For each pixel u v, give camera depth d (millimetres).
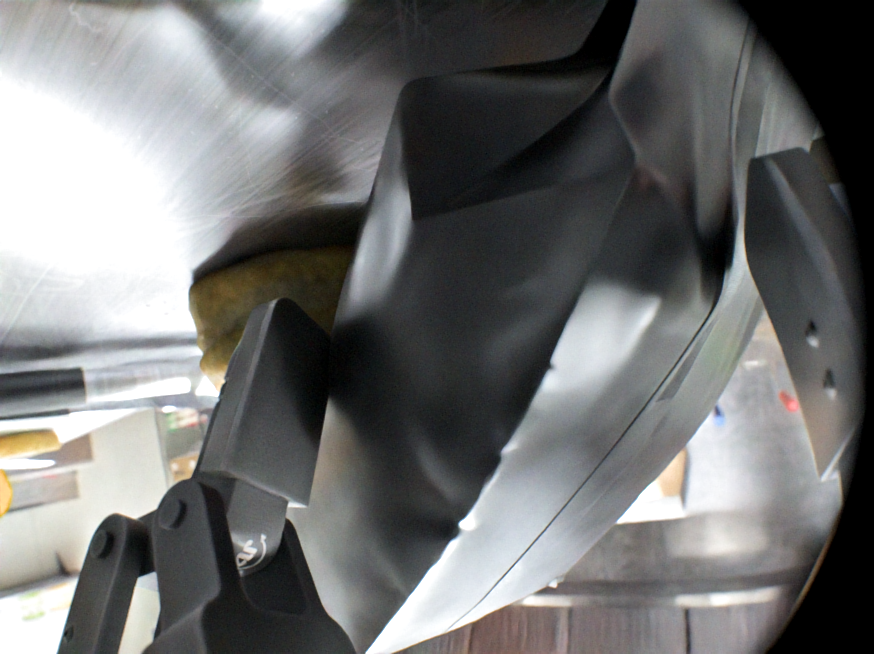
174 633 52
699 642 1542
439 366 67
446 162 70
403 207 73
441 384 67
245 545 73
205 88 73
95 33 57
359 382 84
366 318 81
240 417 75
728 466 1675
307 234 142
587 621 1888
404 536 81
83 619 68
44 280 128
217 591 57
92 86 66
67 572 2868
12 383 201
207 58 67
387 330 75
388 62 77
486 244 60
